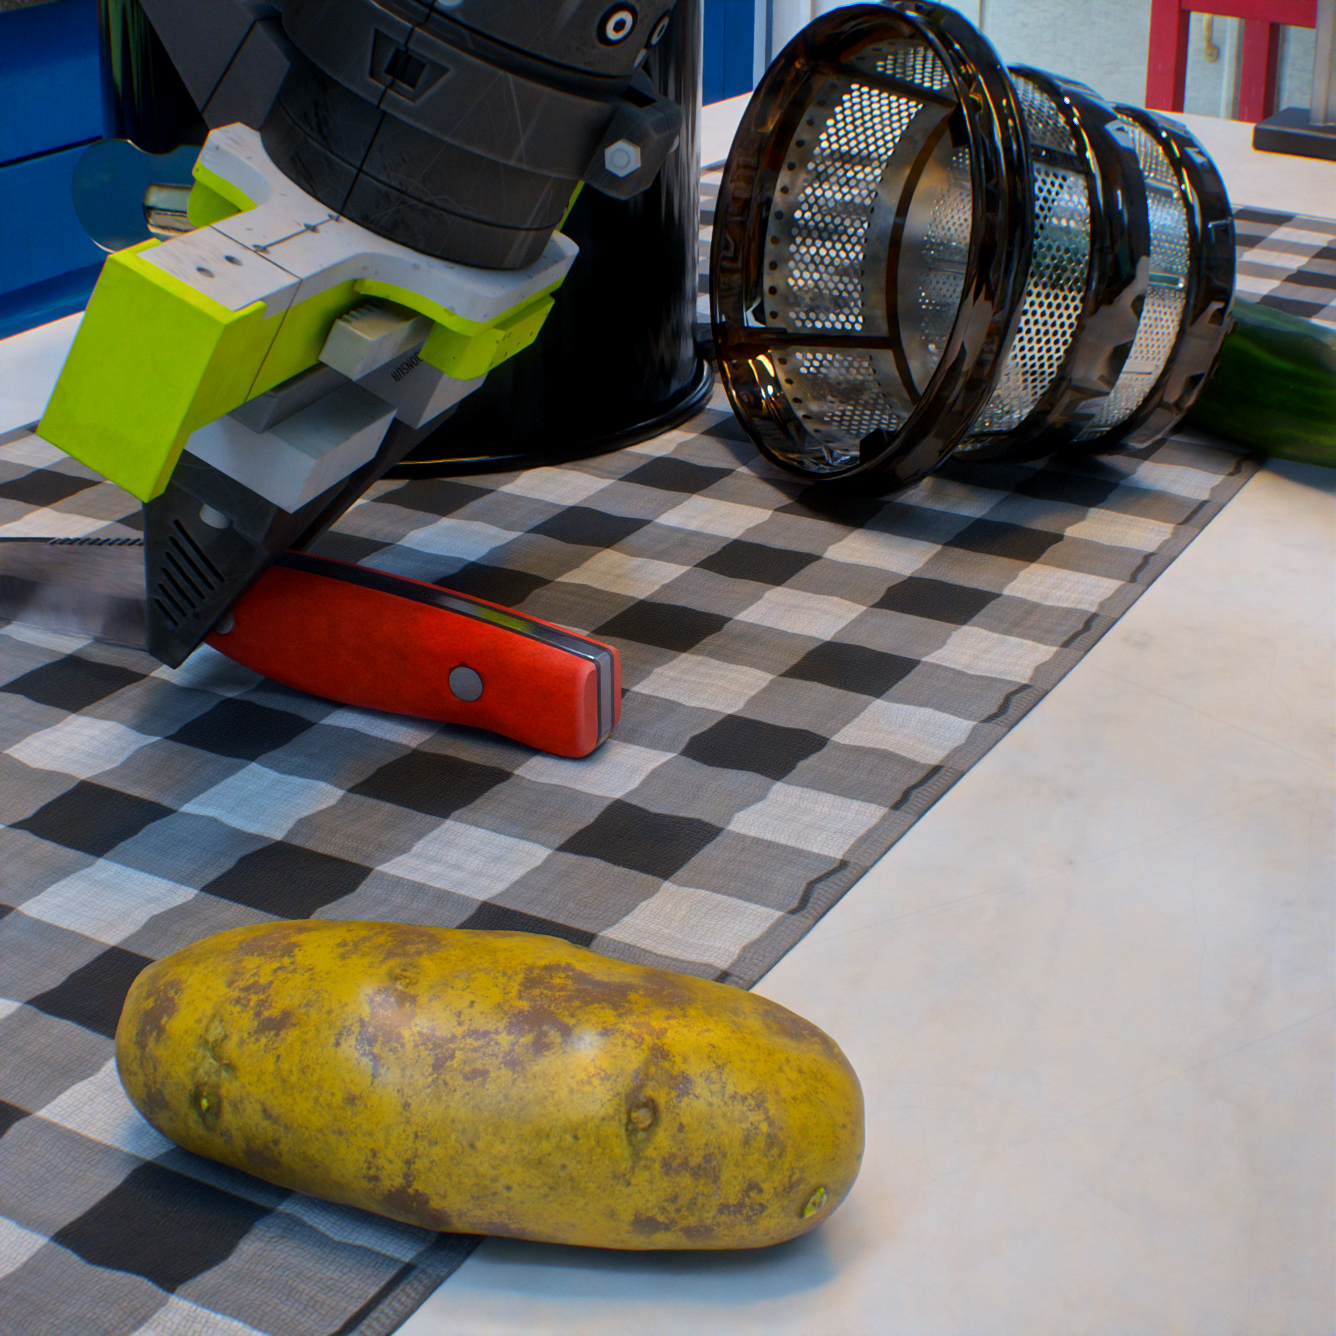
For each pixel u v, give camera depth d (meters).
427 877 0.396
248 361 0.366
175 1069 0.303
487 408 0.582
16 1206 0.309
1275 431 0.587
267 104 0.413
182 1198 0.312
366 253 0.390
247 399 0.378
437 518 0.555
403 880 0.395
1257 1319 0.292
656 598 0.511
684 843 0.408
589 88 0.395
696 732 0.449
